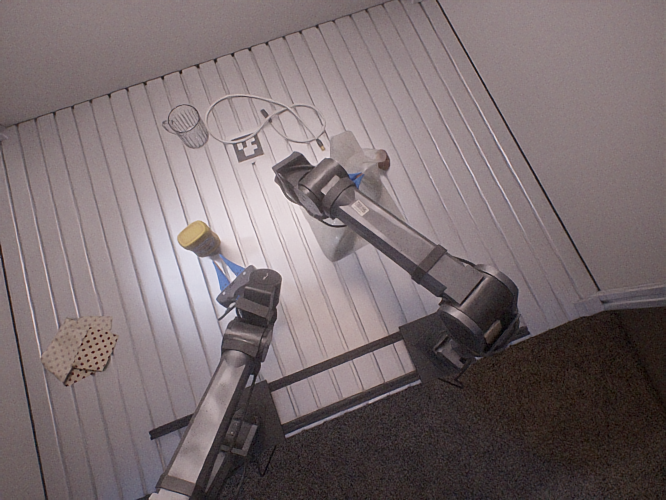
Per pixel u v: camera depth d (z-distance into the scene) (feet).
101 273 2.908
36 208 3.040
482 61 3.175
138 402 2.686
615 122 2.231
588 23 2.171
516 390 5.439
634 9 1.913
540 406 5.385
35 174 3.109
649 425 5.309
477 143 3.127
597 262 2.757
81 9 2.533
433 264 1.448
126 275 2.902
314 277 2.880
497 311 1.383
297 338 2.776
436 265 1.451
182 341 2.781
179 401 2.684
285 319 2.809
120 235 2.978
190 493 1.291
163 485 1.298
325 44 3.416
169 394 2.716
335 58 3.334
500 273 1.393
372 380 2.701
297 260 2.913
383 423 5.359
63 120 3.224
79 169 3.115
